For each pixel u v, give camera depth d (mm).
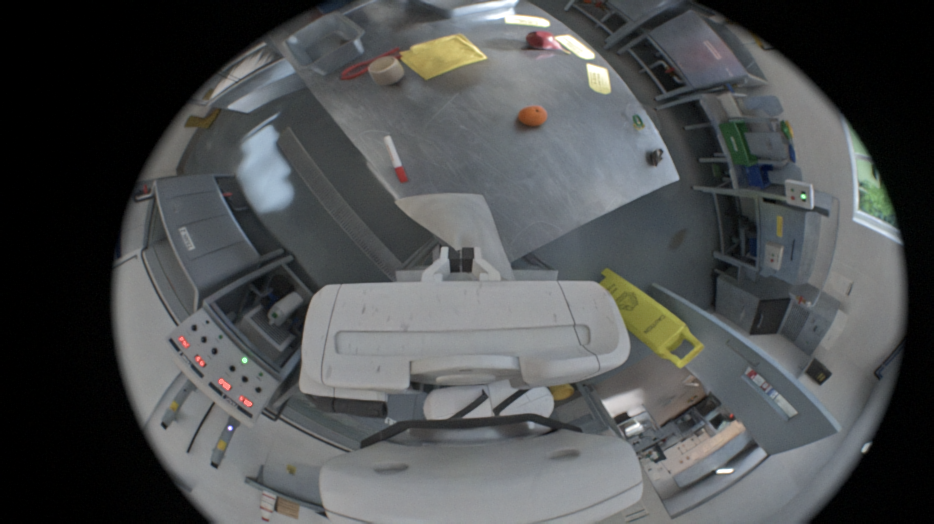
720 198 1395
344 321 102
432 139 338
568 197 457
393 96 251
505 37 174
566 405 2326
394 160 336
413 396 1456
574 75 268
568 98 313
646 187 462
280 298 1037
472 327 115
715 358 1257
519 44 195
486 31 152
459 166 384
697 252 1687
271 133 523
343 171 918
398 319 110
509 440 64
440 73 233
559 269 1544
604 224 1412
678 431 4316
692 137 1040
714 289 2032
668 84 719
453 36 153
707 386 1625
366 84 207
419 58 189
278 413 774
